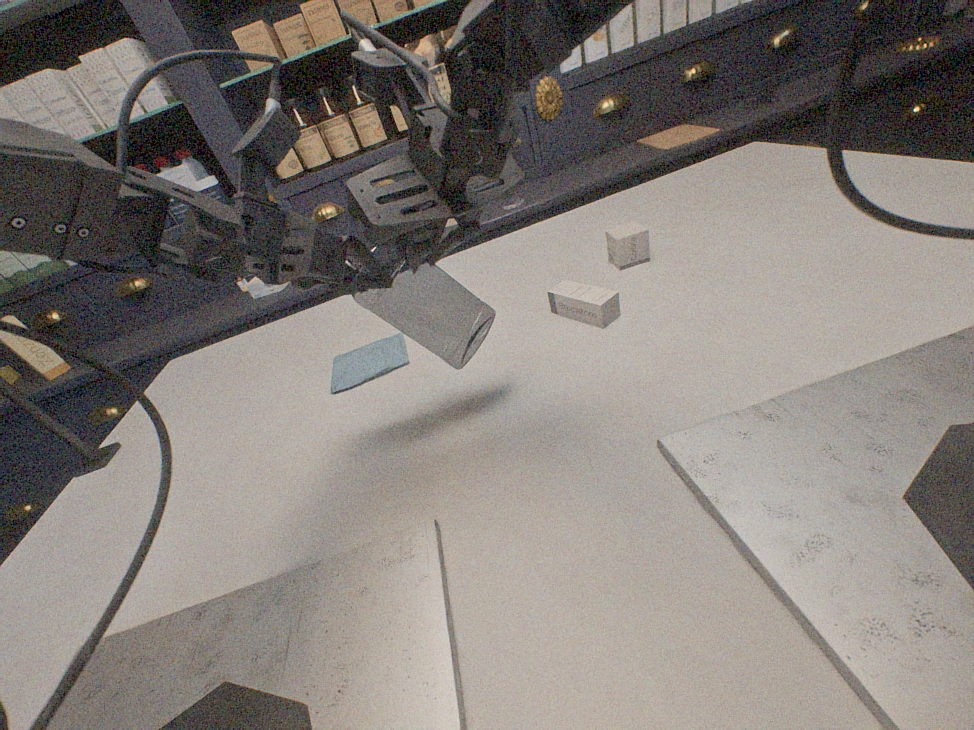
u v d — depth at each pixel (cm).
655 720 26.2
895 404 36.5
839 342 45.6
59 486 132.6
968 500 28.4
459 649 32.9
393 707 29.9
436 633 33.0
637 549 34.8
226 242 31.1
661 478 39.2
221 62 110.8
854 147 119.6
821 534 30.3
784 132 113.7
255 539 48.9
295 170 116.9
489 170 27.0
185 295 127.9
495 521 41.0
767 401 40.7
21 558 60.0
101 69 98.2
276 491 54.6
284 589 40.6
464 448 50.3
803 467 34.5
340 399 67.8
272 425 67.8
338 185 119.0
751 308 54.6
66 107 100.6
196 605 42.2
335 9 101.8
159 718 34.3
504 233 113.9
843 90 17.5
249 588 41.9
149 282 123.6
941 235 20.8
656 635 29.7
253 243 34.4
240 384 83.9
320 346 86.7
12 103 99.7
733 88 124.9
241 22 117.4
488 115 23.6
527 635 32.2
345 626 35.7
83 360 23.9
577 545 36.6
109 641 42.0
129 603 47.0
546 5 18.5
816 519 31.2
